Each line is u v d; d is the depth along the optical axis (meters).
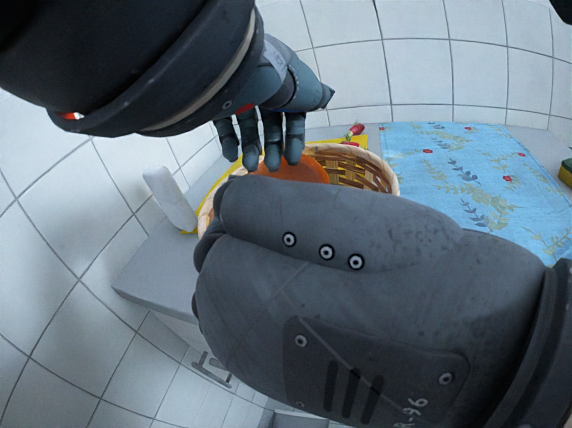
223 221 0.067
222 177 0.482
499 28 0.270
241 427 0.655
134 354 0.354
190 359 0.491
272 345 0.054
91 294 0.295
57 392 0.191
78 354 0.250
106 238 0.331
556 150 0.276
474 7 0.269
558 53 0.213
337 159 0.305
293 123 0.185
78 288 0.275
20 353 0.157
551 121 0.327
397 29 0.376
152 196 0.426
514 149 0.316
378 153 0.408
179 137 0.486
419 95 0.455
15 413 0.106
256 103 0.087
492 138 0.361
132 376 0.337
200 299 0.072
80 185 0.285
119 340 0.330
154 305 0.272
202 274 0.071
